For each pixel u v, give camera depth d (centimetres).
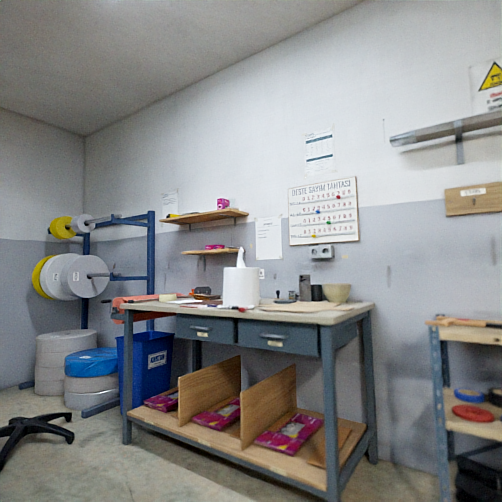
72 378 251.2
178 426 174.4
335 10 202.4
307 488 128.5
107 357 261.7
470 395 142.7
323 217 201.0
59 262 292.3
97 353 275.5
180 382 176.4
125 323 201.8
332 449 123.3
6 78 265.1
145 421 185.4
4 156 309.7
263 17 206.9
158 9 199.1
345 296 176.6
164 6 196.9
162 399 204.7
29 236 323.1
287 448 147.3
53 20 206.0
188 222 262.5
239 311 145.6
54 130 349.8
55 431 196.9
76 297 302.9
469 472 137.6
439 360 126.7
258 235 229.5
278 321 142.9
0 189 305.3
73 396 249.2
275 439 155.5
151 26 212.6
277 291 195.7
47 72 258.4
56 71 257.4
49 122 342.1
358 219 189.7
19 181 318.9
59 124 347.1
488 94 157.4
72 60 244.6
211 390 196.6
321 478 128.9
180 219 247.4
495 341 117.4
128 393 197.7
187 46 232.0
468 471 138.0
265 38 225.5
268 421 169.6
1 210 304.9
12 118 317.4
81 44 227.9
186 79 271.3
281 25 213.9
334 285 175.4
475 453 151.7
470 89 161.8
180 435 169.7
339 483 124.0
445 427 124.3
